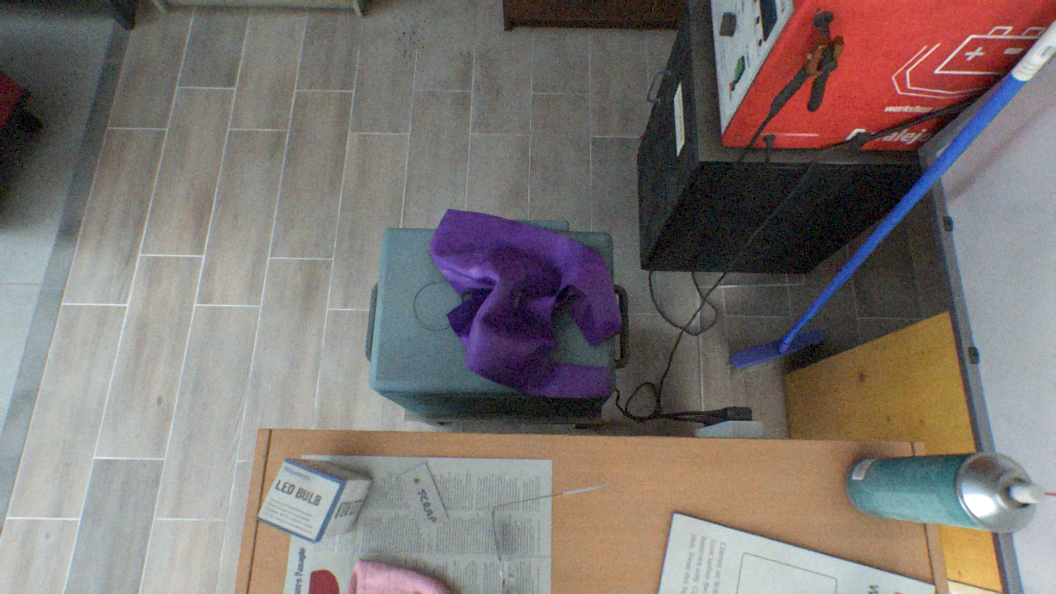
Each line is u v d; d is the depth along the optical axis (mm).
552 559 647
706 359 1671
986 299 905
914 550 652
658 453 680
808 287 1734
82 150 1851
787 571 641
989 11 764
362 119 1888
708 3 1202
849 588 637
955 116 984
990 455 500
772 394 1643
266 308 1706
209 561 1513
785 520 660
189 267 1741
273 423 1613
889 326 1701
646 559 648
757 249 1517
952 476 502
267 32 1982
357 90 1919
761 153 1104
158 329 1687
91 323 1691
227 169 1834
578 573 643
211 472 1575
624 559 648
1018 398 842
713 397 1640
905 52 840
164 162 1840
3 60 1945
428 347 972
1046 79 806
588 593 638
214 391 1637
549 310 923
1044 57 717
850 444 684
